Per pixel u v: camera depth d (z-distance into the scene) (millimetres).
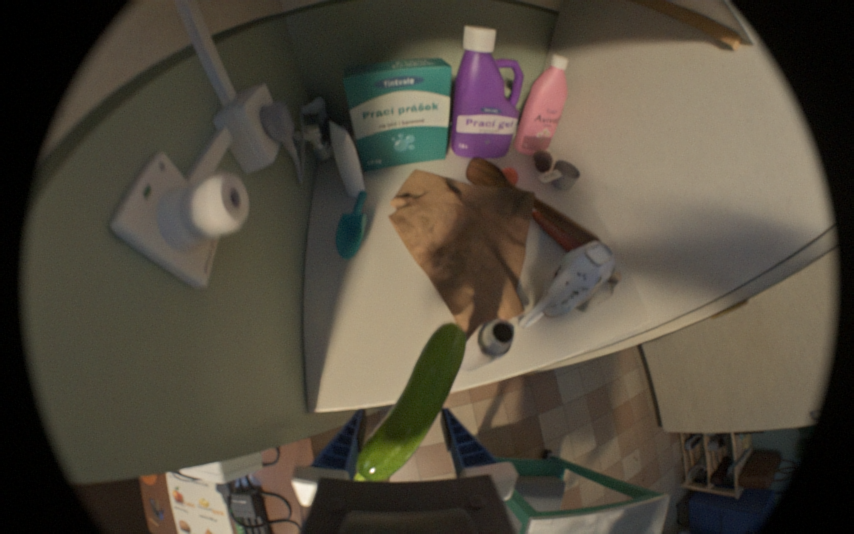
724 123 123
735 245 160
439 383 146
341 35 324
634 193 335
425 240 387
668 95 190
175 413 90
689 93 154
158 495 207
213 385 136
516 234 410
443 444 1003
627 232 377
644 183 306
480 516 58
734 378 472
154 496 202
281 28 245
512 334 184
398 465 127
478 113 396
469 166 459
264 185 264
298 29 282
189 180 120
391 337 333
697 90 139
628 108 277
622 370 1130
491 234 391
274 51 243
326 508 57
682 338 794
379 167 482
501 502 63
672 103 190
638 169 309
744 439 429
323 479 70
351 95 321
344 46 349
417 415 136
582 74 341
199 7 69
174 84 86
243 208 127
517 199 408
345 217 389
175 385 98
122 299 68
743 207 136
